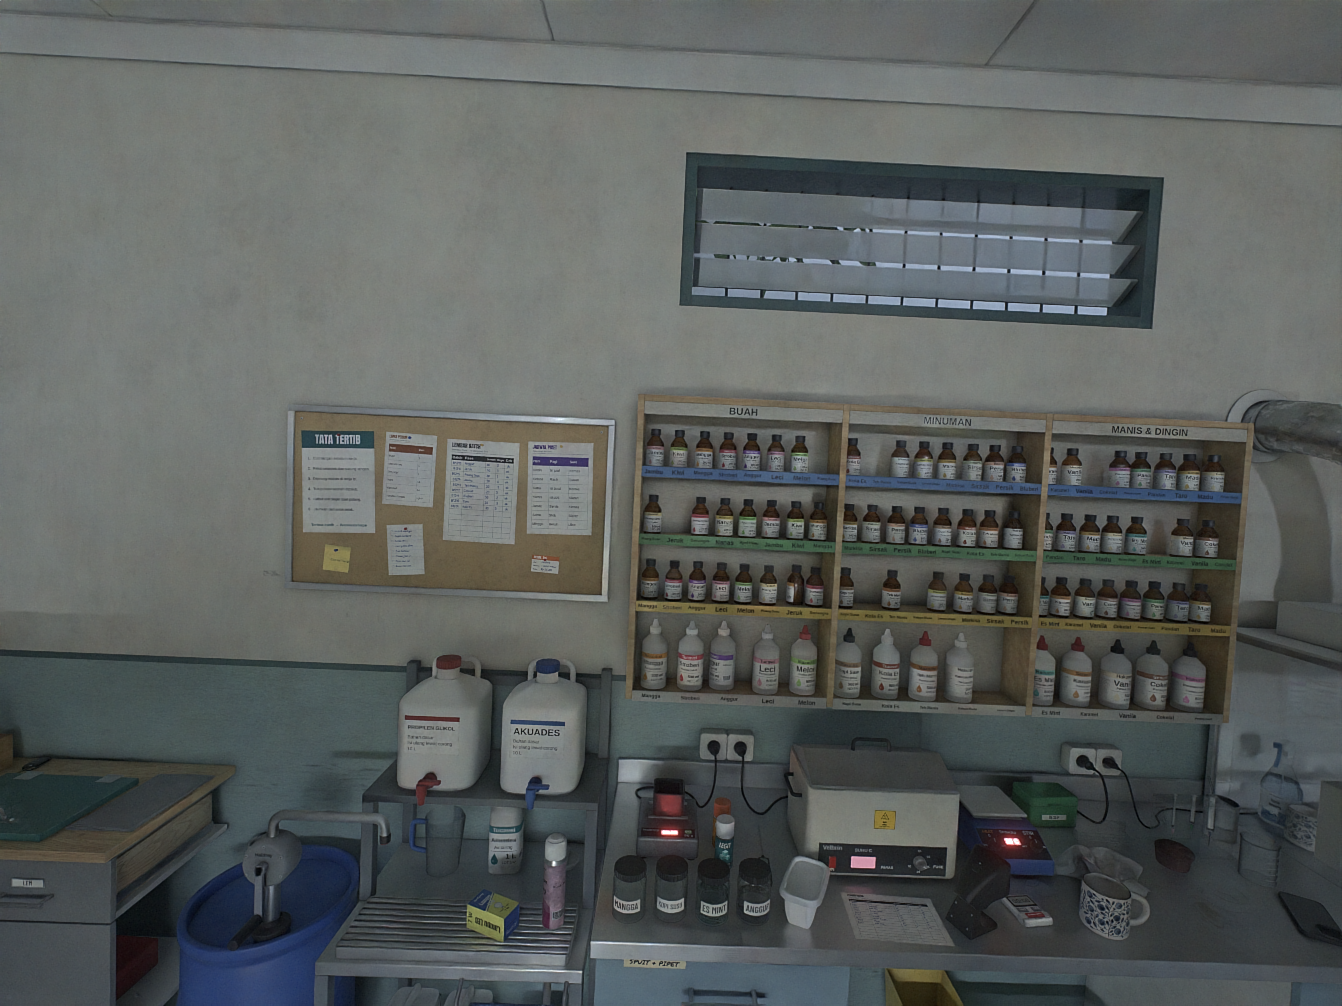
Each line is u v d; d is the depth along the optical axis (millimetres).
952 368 1751
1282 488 1778
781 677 1773
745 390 1746
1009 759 1803
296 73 1693
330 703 1770
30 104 1688
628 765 1771
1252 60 1582
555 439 1734
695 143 1715
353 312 1723
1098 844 1572
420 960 1342
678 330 1737
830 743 1794
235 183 1704
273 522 1746
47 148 1693
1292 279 1752
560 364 1737
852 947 1187
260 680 1765
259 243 1712
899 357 1748
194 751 1771
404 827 1756
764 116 1714
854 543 1626
